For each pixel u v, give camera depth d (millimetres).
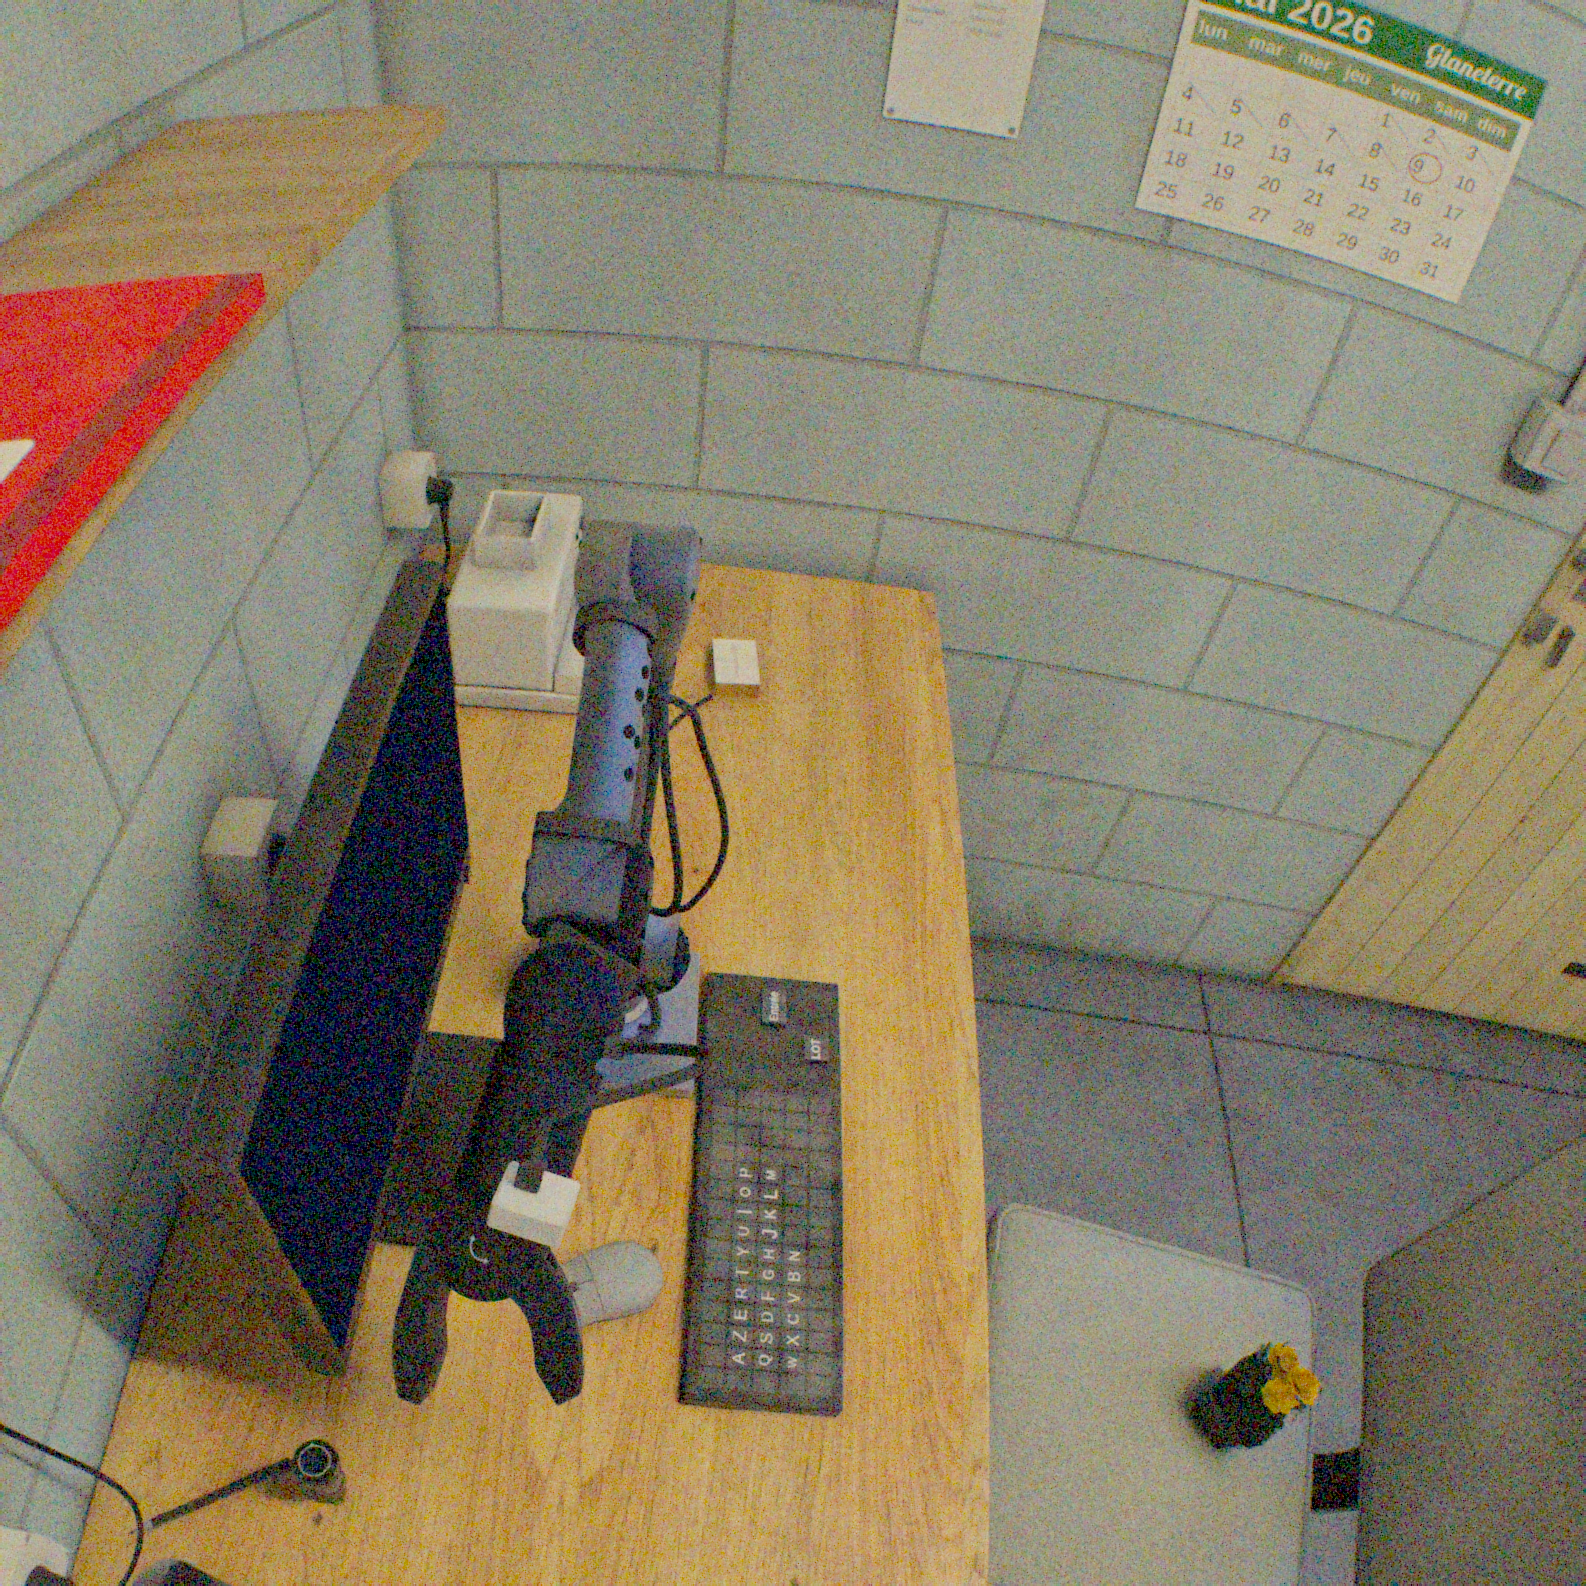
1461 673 1379
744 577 1461
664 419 1314
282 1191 625
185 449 776
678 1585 839
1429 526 1203
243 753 1007
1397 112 783
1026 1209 1316
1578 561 1152
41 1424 779
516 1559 849
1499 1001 1956
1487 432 1066
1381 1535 968
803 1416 905
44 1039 733
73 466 322
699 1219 973
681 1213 994
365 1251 838
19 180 493
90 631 702
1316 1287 1743
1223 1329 1224
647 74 941
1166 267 1021
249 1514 862
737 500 1403
